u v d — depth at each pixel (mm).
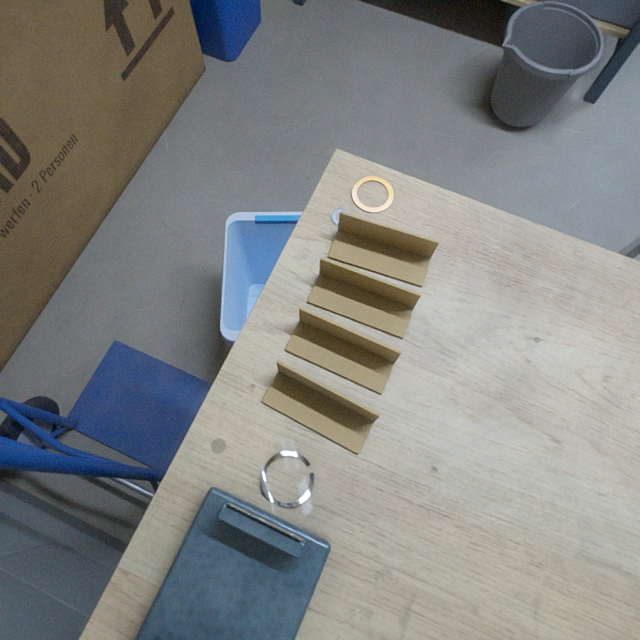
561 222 1528
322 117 1657
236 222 1142
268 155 1604
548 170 1593
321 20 1805
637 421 428
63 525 1114
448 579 386
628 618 378
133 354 1370
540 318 460
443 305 463
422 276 470
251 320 457
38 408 1175
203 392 1336
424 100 1685
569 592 383
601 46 1378
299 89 1697
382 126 1647
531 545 395
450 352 448
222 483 409
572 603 381
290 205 1542
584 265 478
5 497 1118
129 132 1461
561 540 396
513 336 454
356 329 455
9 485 1230
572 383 439
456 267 477
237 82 1705
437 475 412
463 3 1839
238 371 441
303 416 425
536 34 1516
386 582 385
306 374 440
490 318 459
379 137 1632
